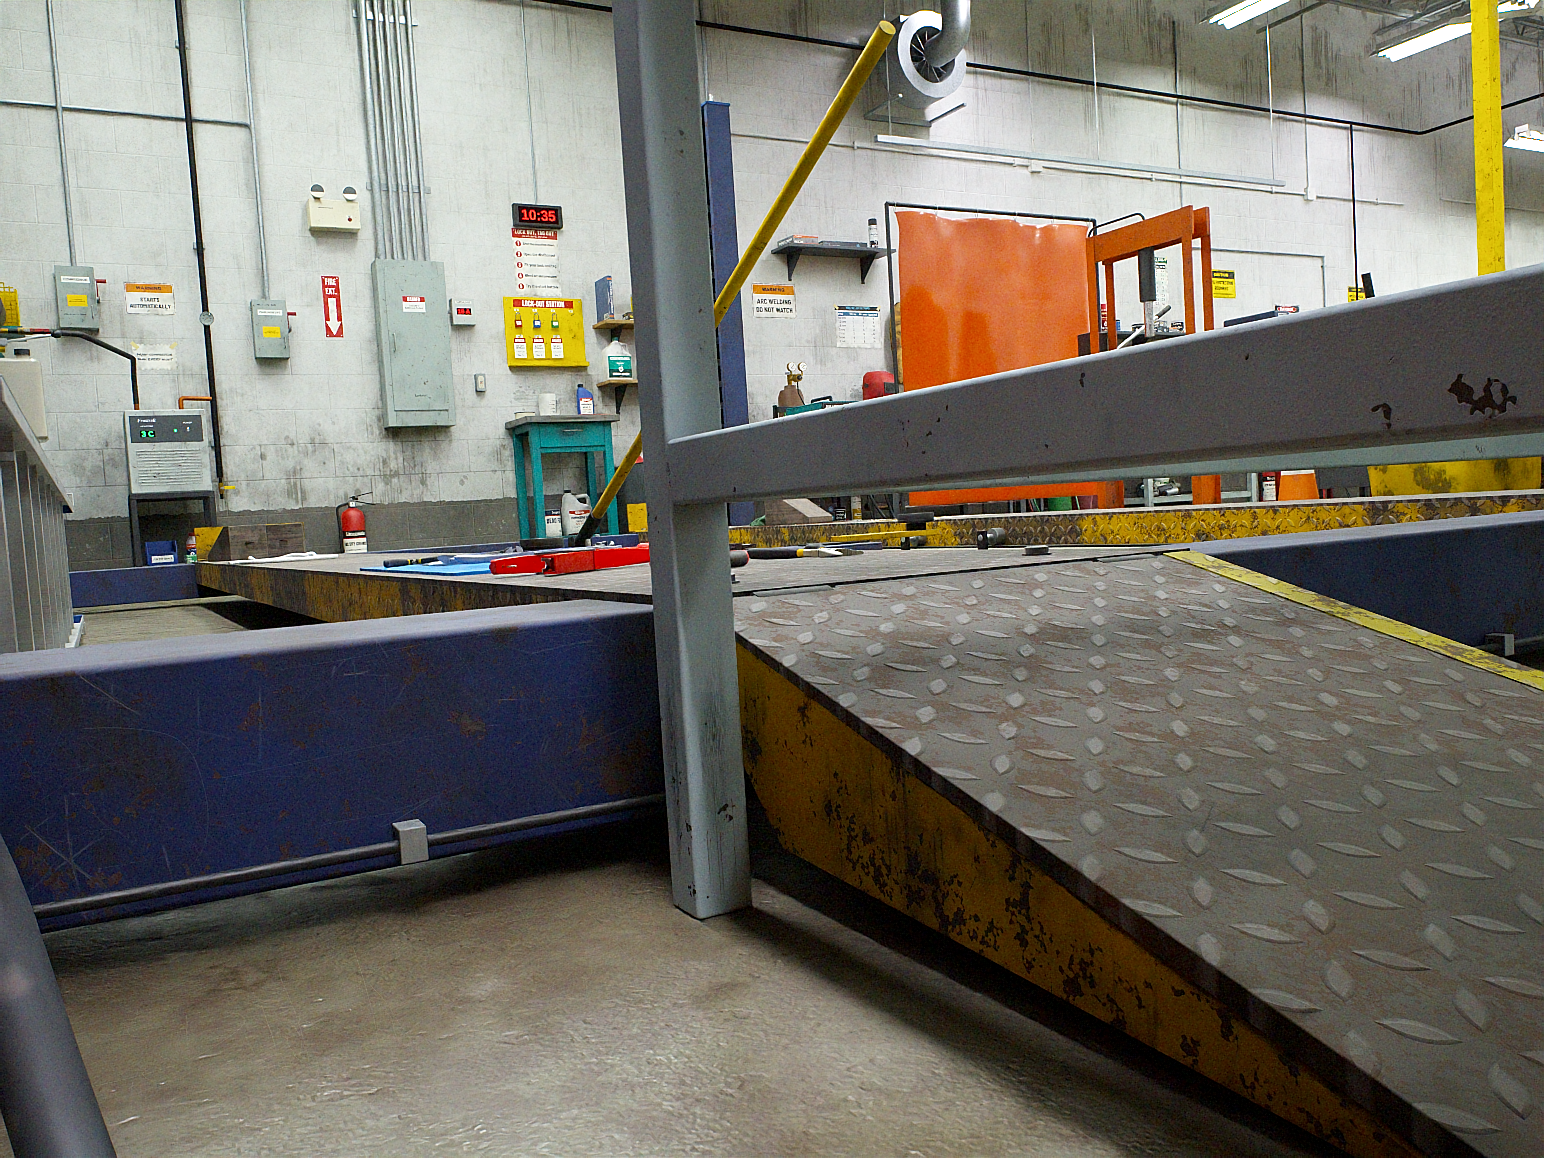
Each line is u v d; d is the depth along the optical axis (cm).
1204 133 1063.8
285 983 62.9
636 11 65.8
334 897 77.5
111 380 664.0
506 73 765.5
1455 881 50.8
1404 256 1200.9
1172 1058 48.5
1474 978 44.0
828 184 880.7
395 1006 58.9
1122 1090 46.2
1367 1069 38.6
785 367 866.7
